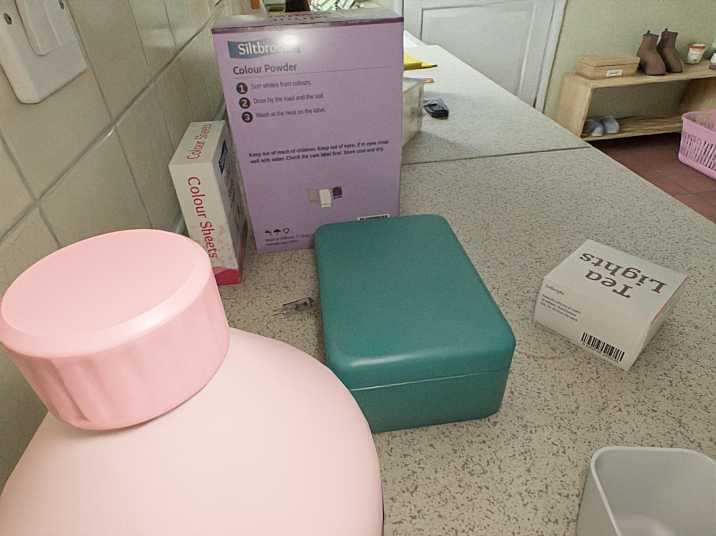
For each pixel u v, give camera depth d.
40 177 0.279
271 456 0.078
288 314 0.406
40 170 0.279
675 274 0.354
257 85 0.387
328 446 0.088
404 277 0.323
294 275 0.454
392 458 0.290
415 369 0.266
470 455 0.290
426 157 0.688
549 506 0.263
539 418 0.310
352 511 0.086
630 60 2.596
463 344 0.268
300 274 0.455
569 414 0.312
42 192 0.279
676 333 0.371
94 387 0.060
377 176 0.456
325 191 0.456
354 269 0.333
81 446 0.069
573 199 0.562
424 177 0.630
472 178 0.622
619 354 0.338
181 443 0.070
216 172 0.384
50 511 0.070
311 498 0.080
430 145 0.727
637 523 0.252
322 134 0.421
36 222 0.269
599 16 2.681
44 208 0.279
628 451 0.226
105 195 0.361
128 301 0.061
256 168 0.429
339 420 0.095
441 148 0.715
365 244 0.360
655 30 2.775
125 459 0.068
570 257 0.377
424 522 0.258
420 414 0.293
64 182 0.304
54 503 0.070
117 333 0.057
